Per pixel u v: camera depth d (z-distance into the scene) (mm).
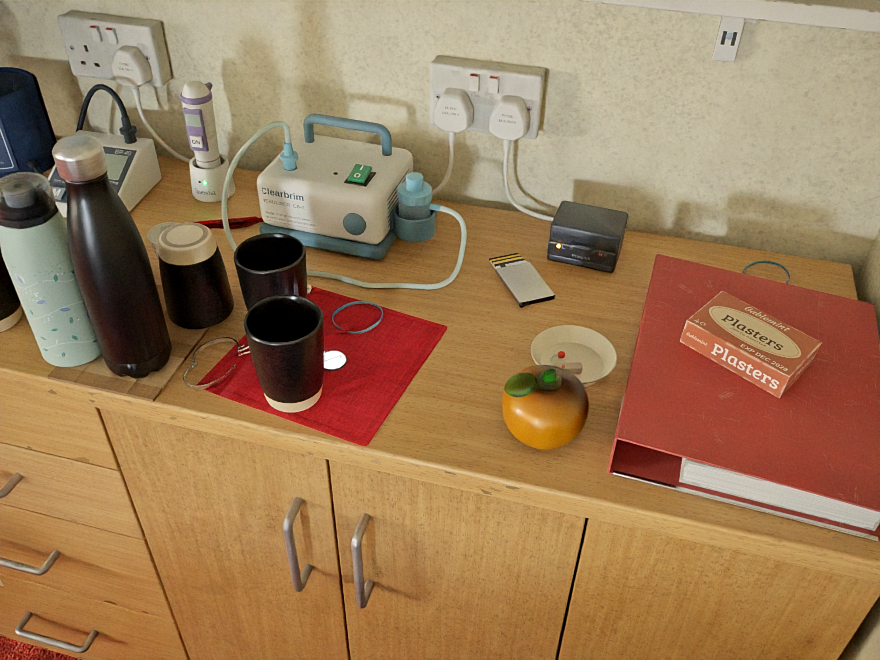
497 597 938
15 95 1125
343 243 1043
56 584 1229
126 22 1121
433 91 1057
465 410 851
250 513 964
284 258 921
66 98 1260
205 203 1151
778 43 941
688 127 1031
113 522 1064
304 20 1077
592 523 812
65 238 807
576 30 992
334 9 1056
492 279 1026
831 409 802
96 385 863
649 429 766
